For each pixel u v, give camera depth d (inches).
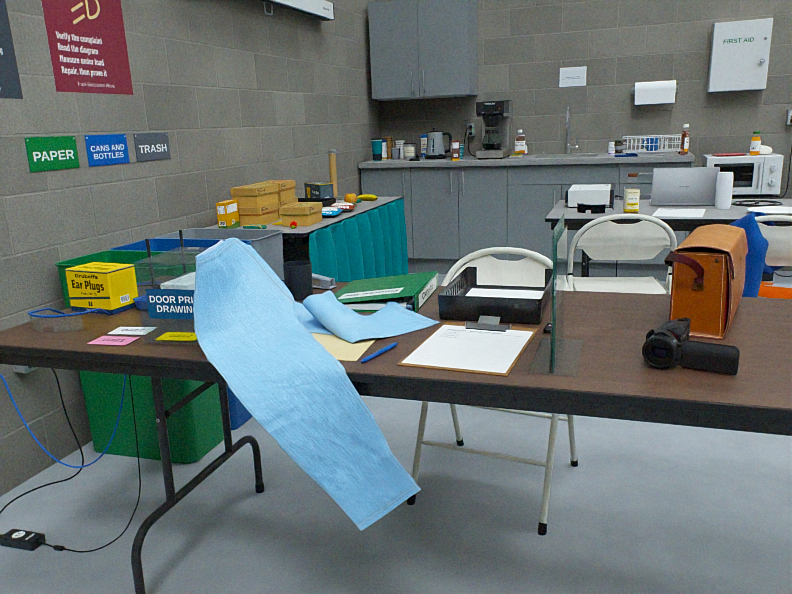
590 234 119.75
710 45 200.82
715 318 59.29
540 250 206.70
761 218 109.46
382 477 56.40
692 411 48.49
